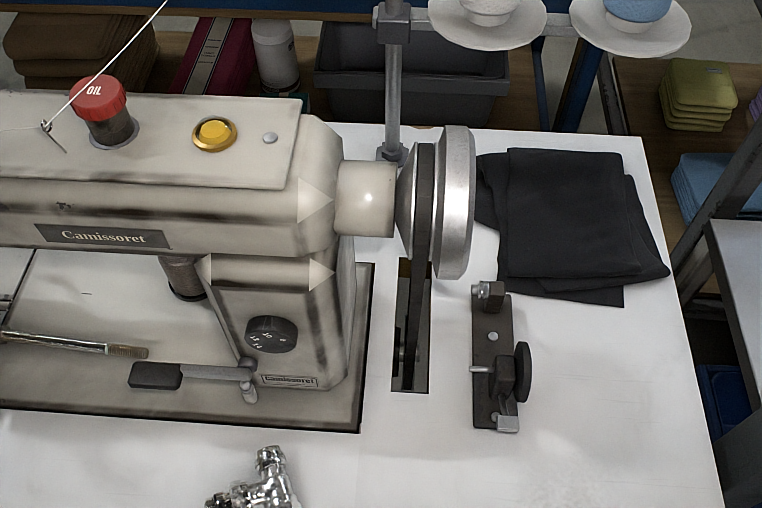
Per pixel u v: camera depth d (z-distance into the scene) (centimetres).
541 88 171.6
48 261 65.7
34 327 61.3
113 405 56.7
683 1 220.2
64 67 146.1
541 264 63.9
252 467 53.9
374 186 40.5
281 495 50.0
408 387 75.4
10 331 59.5
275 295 42.6
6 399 57.0
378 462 54.1
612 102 161.2
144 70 168.2
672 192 141.7
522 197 68.8
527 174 70.3
